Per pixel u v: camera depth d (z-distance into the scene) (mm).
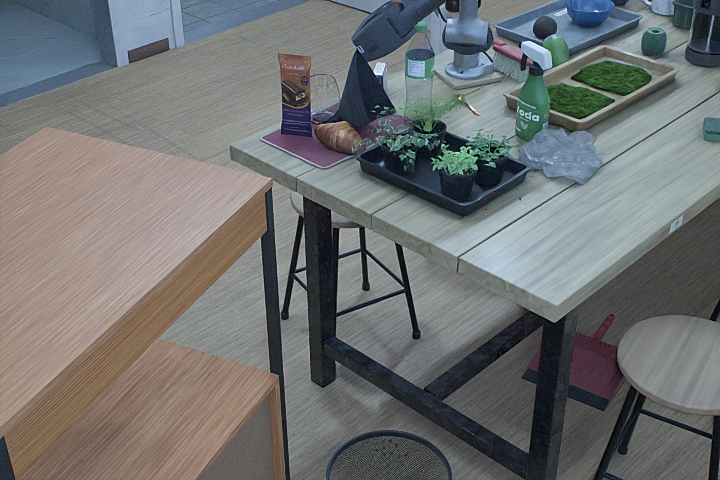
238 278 3184
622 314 3008
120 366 1393
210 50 4779
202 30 4994
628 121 2388
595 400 2683
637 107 2453
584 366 2802
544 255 1909
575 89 2506
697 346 2150
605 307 3038
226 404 1816
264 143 2309
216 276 1587
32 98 4339
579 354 2847
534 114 2255
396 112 2312
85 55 4740
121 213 1587
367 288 3117
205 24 5069
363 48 2204
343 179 2164
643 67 2625
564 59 2624
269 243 1727
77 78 4510
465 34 2526
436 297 3089
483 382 2755
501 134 2337
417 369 2803
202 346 2897
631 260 1942
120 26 4545
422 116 2211
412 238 1980
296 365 2822
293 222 3464
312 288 2581
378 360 2837
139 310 1406
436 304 3058
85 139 1804
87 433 1757
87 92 4387
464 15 2505
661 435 2576
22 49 4810
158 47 4734
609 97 2483
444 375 2536
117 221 1567
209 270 1562
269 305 1802
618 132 2340
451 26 2537
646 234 1969
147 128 4085
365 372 2571
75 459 1704
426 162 2219
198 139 3999
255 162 2260
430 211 2049
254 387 1855
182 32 4797
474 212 2044
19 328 1340
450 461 2505
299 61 2230
